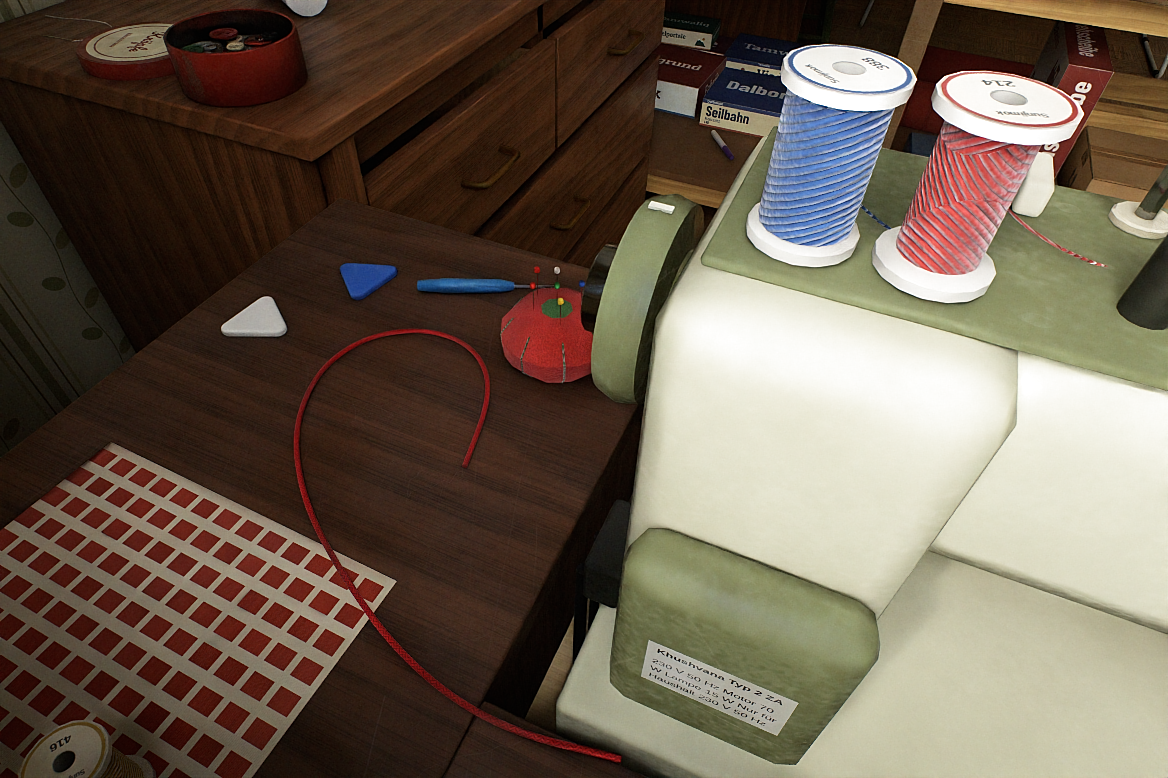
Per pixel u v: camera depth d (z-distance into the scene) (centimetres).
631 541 25.5
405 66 69.3
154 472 39.6
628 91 130.2
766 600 20.8
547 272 53.5
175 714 30.7
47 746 25.7
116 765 26.6
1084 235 19.5
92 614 33.7
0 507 37.8
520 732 30.3
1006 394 16.3
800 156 16.3
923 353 16.6
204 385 44.4
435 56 71.6
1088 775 29.8
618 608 24.2
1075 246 19.1
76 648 32.6
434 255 54.6
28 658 32.2
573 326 43.3
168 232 77.6
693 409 19.0
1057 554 19.4
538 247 113.4
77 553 35.9
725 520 21.7
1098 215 20.3
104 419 42.2
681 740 30.3
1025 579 20.9
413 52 71.8
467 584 35.4
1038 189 19.4
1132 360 16.0
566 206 119.2
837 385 16.9
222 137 62.6
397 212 74.6
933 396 16.2
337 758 29.7
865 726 30.9
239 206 69.6
